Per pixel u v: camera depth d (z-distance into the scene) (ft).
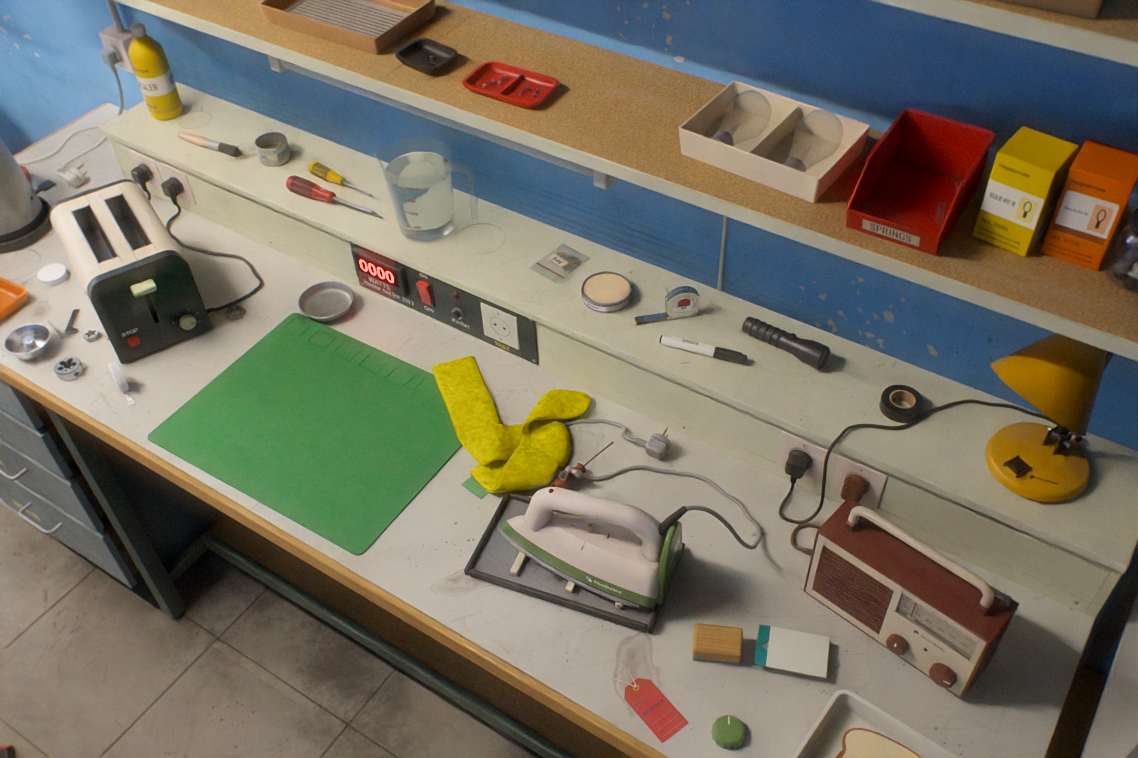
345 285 6.400
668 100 4.768
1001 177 3.821
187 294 6.005
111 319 5.833
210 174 6.573
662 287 5.733
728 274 5.614
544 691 4.608
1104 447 4.883
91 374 6.032
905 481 4.904
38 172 7.444
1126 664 4.627
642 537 4.624
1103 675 5.967
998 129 4.272
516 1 5.239
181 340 6.210
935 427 4.992
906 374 5.236
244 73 6.880
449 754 7.370
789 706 4.529
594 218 5.913
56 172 7.322
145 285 5.758
